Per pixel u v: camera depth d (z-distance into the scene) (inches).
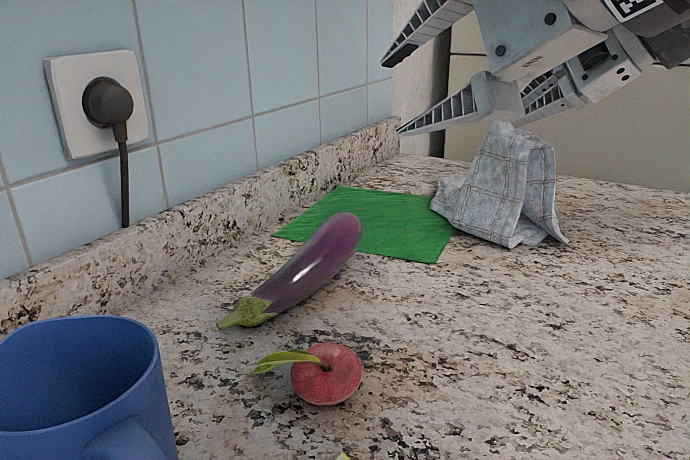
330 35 28.70
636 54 19.15
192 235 21.40
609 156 38.11
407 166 35.18
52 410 11.41
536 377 15.11
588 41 10.62
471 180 24.40
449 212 25.93
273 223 26.28
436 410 13.96
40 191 16.09
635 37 18.81
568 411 13.79
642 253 22.47
